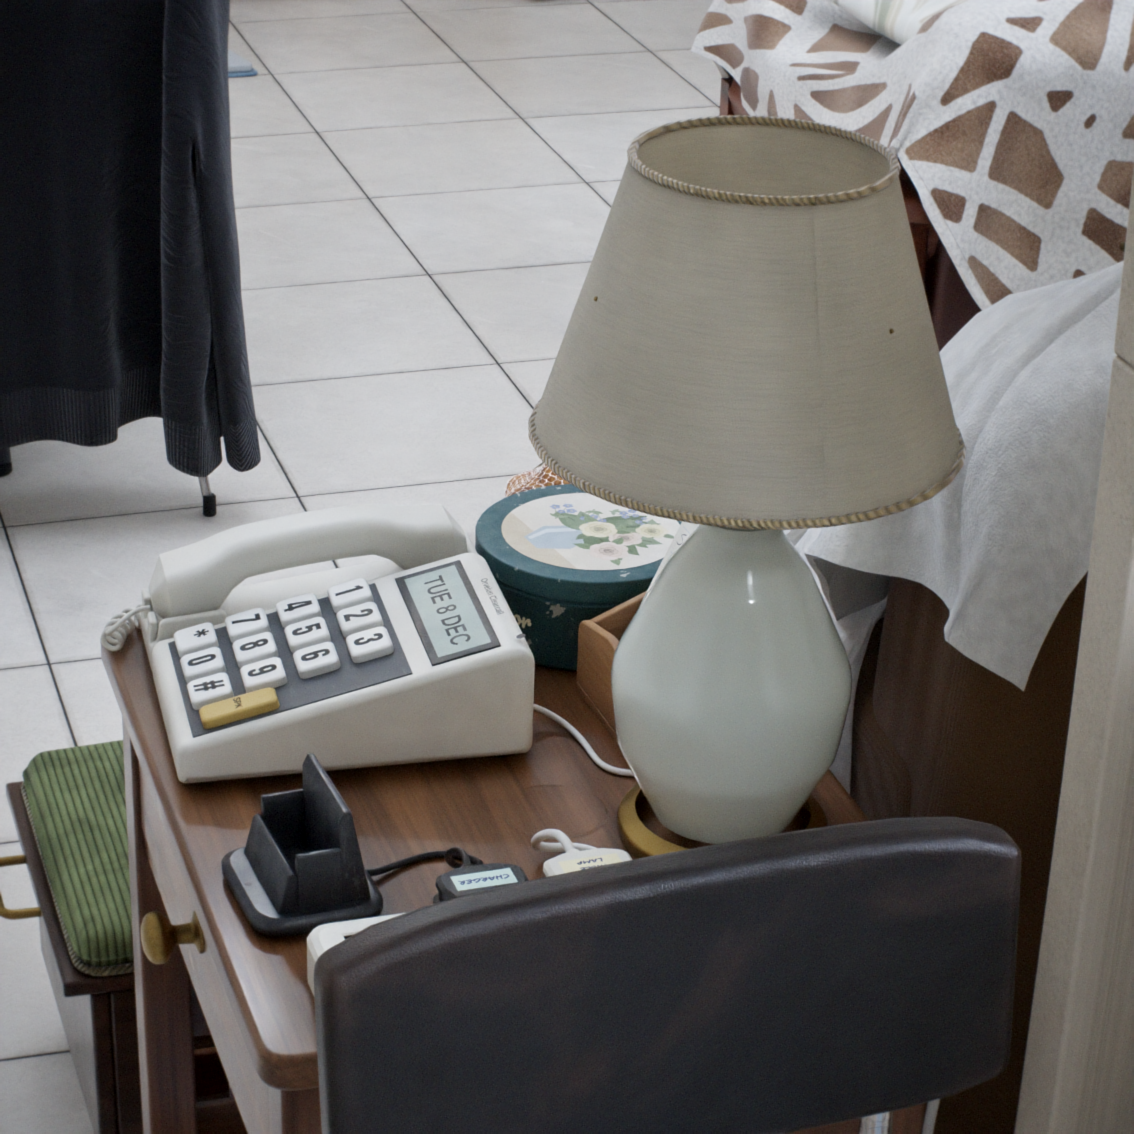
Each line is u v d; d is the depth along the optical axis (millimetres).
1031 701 1653
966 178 3431
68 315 3219
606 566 1807
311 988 1490
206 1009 1709
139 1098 2188
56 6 3073
